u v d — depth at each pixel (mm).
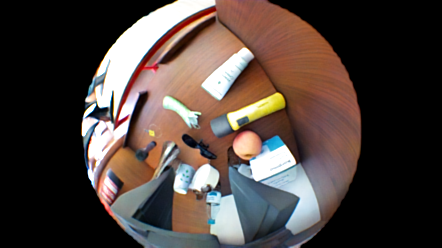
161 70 189
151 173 406
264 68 180
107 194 85
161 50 710
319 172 151
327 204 76
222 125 216
